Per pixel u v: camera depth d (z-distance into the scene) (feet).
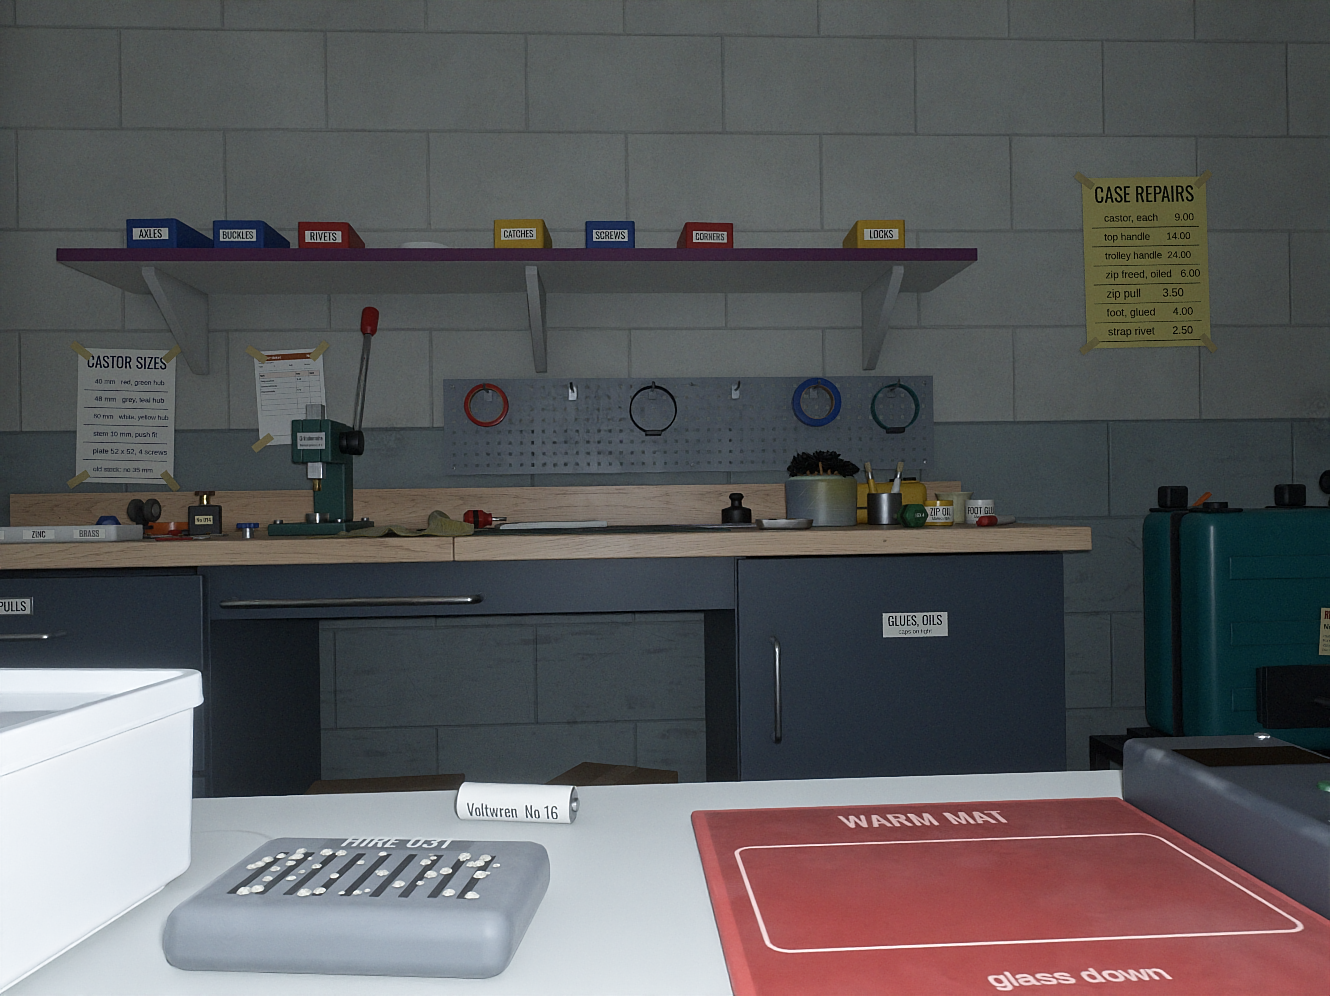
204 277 6.400
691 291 7.042
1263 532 5.891
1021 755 5.209
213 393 6.917
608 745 7.069
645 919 0.968
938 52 7.213
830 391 6.972
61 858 0.881
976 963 0.833
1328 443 7.377
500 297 7.031
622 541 5.045
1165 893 0.974
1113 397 7.284
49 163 6.856
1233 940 0.869
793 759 5.140
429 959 0.838
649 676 7.087
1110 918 0.918
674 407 7.100
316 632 6.825
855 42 7.178
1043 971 0.817
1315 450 7.371
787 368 7.147
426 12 7.004
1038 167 7.254
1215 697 5.889
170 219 6.097
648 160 7.092
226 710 5.235
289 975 0.863
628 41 7.085
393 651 6.984
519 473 6.984
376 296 6.981
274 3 6.944
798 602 5.143
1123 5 7.292
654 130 7.095
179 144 6.906
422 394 6.999
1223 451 7.331
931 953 0.853
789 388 7.094
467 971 0.838
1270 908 0.935
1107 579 7.279
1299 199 7.367
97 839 0.929
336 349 6.965
